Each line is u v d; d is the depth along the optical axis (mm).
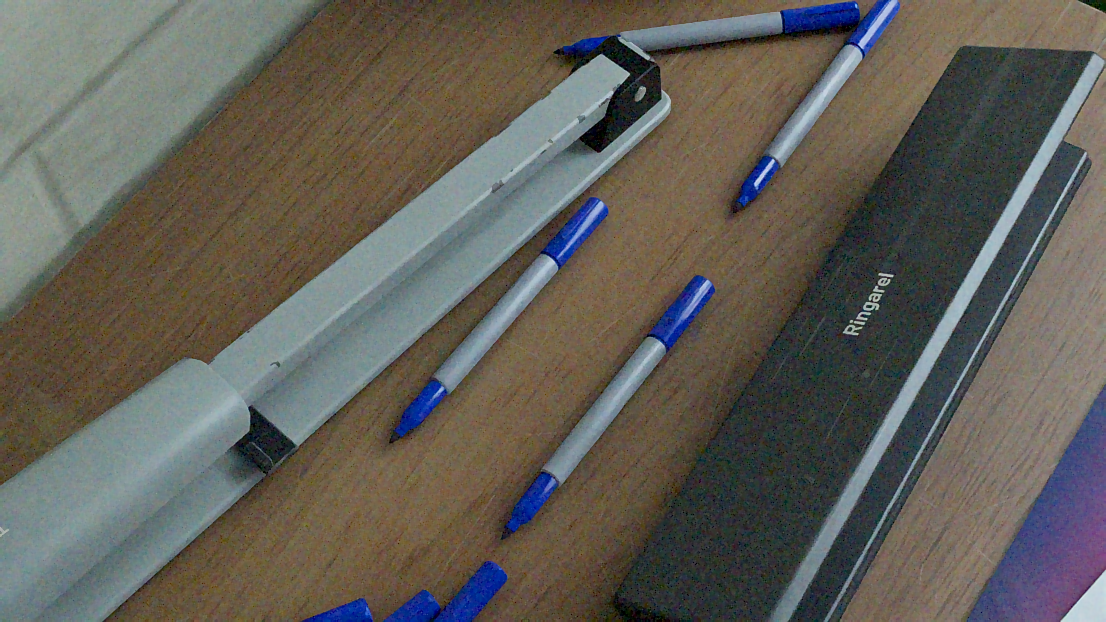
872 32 750
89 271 707
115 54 690
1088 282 690
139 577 625
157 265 708
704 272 698
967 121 661
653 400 667
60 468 590
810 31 764
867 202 654
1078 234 702
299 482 653
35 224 700
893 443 640
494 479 651
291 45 768
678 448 656
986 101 664
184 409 608
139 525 603
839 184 719
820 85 735
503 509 645
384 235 661
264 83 757
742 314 687
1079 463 645
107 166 722
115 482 589
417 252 658
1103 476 642
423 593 617
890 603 620
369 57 763
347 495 650
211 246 712
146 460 596
